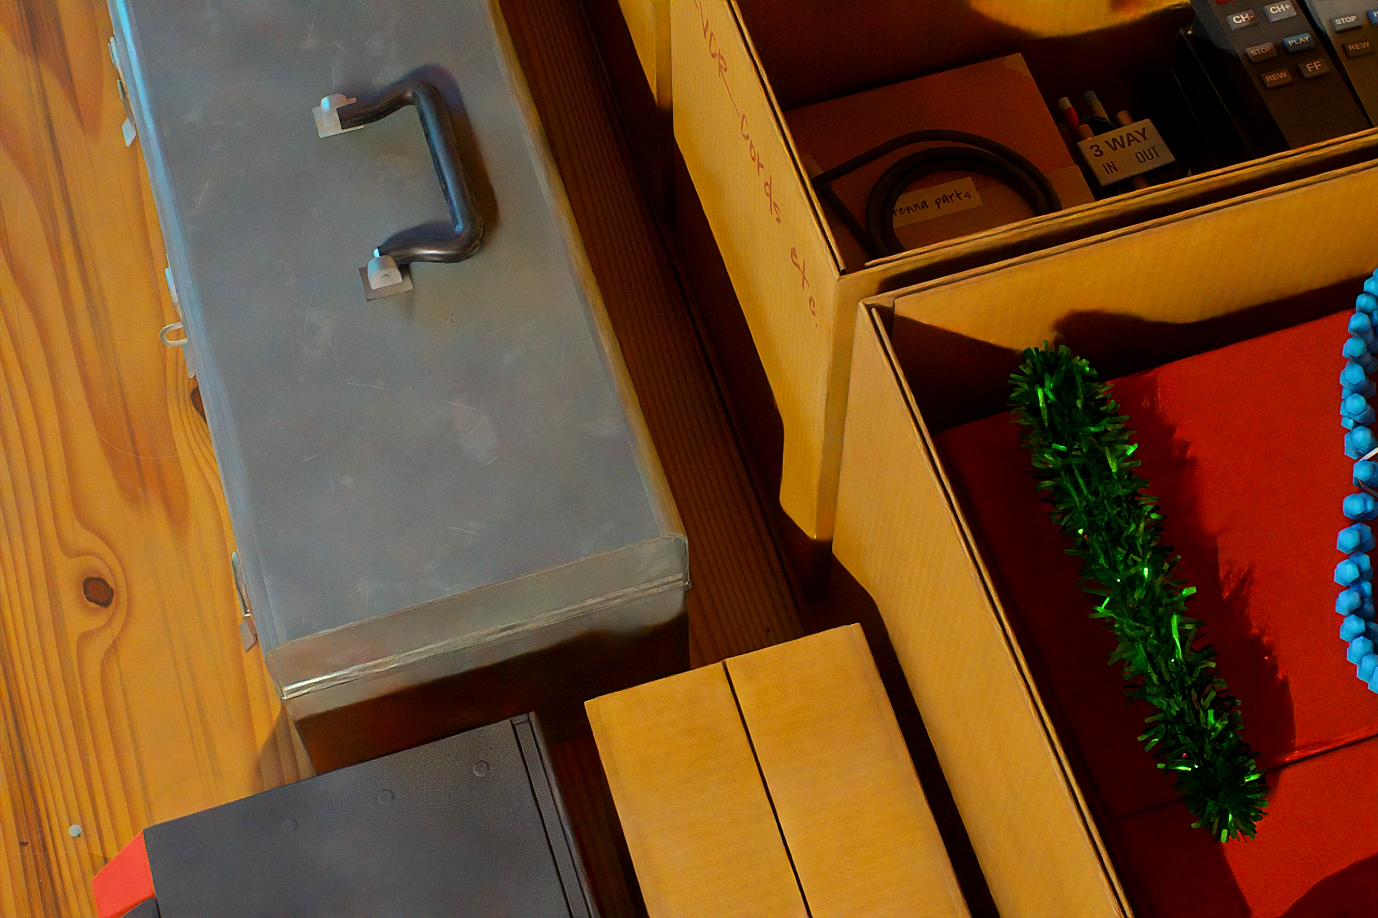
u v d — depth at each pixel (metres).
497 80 1.260
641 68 1.397
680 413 1.425
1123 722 0.984
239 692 1.331
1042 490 1.042
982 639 0.965
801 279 1.118
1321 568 1.021
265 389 1.160
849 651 1.133
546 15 1.587
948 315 1.045
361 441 1.145
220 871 1.064
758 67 1.103
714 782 1.099
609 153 1.527
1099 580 1.003
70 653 1.345
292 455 1.141
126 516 1.391
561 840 1.072
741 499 1.394
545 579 1.118
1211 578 1.019
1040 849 0.965
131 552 1.378
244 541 1.121
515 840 1.071
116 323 1.461
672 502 1.134
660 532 1.118
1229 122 1.313
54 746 1.315
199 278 1.195
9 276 1.480
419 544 1.115
